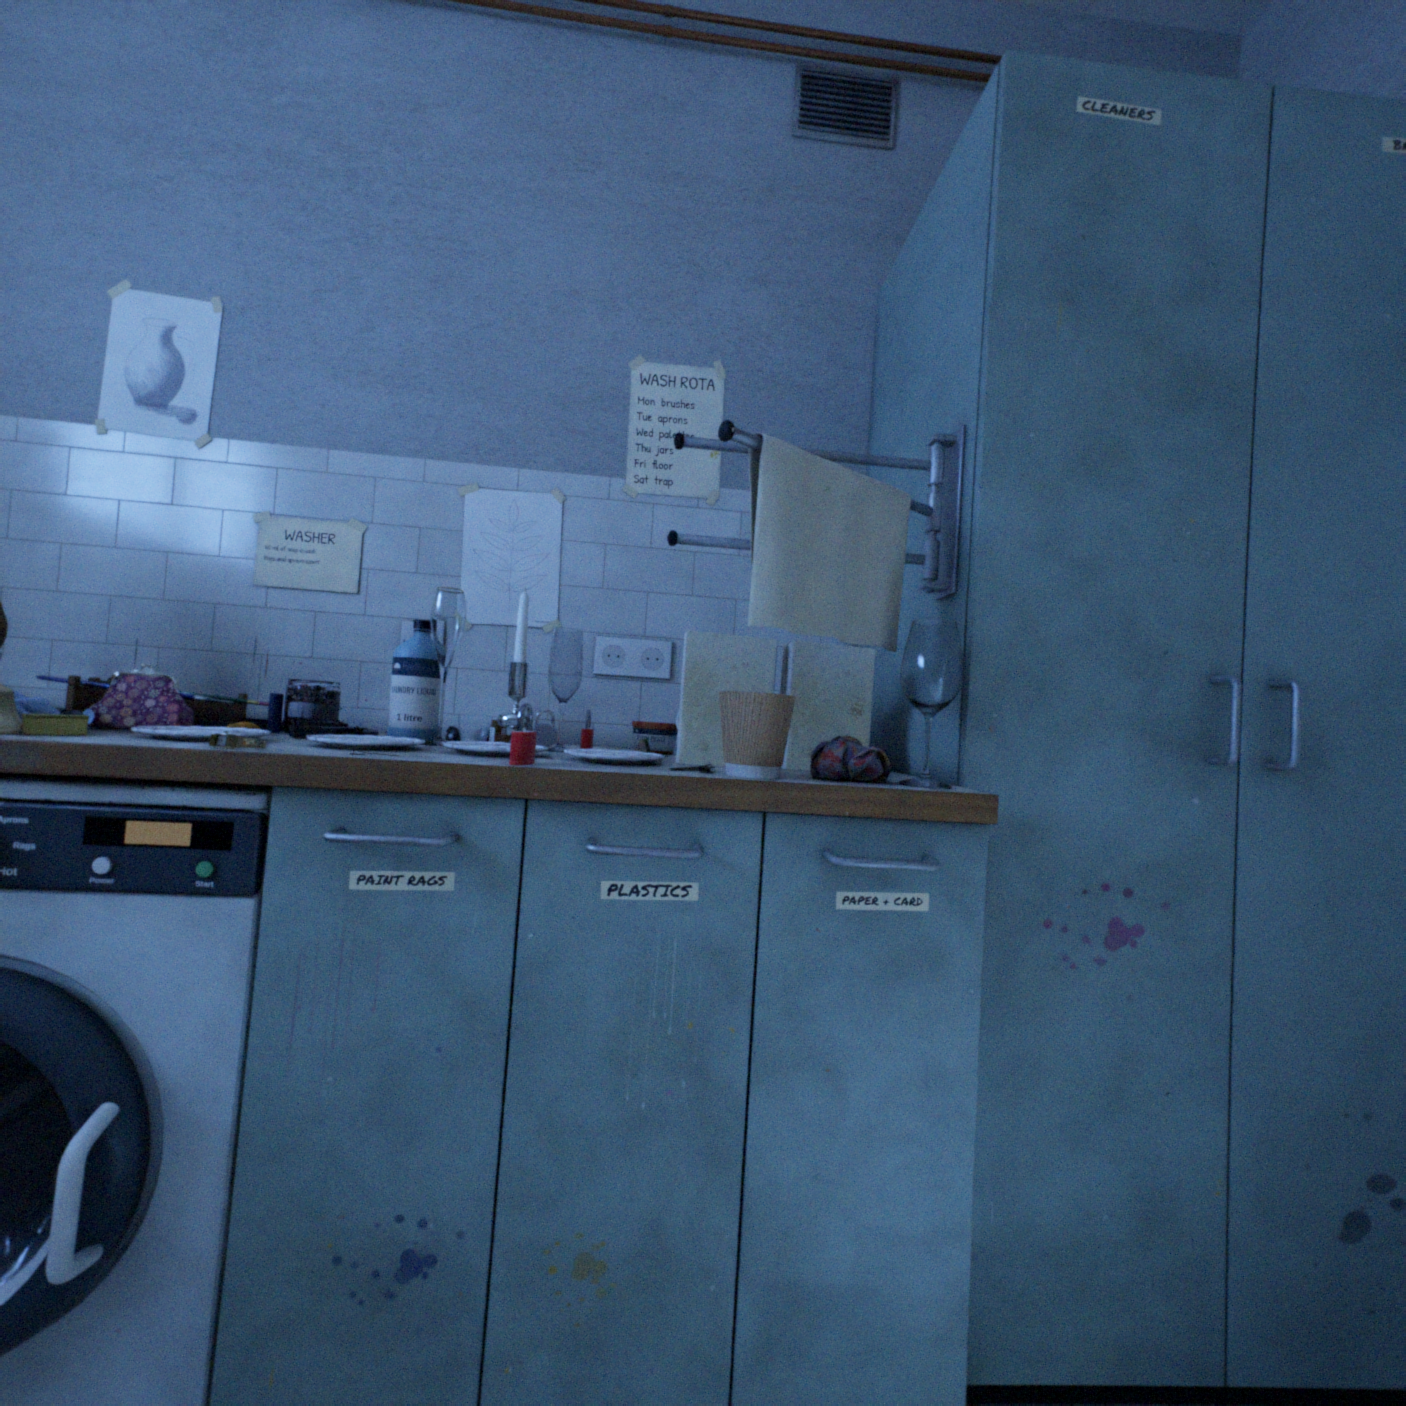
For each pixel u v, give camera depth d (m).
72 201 1.305
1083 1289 0.877
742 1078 0.763
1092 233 0.920
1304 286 0.944
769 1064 0.766
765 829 0.774
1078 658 0.901
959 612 0.927
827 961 0.775
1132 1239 0.884
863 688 1.031
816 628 0.811
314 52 1.351
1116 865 0.897
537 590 1.355
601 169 1.393
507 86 1.381
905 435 1.194
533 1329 0.737
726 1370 0.753
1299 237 0.945
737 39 1.387
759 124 1.424
